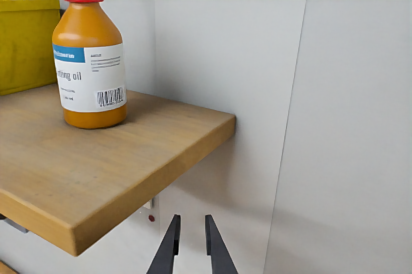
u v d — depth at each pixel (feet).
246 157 0.896
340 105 0.724
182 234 1.144
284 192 0.876
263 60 0.777
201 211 1.057
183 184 1.056
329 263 0.881
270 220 0.929
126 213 0.551
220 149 0.932
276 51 0.753
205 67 0.864
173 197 1.102
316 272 0.913
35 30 0.959
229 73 0.834
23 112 0.823
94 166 0.598
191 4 0.821
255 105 0.828
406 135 0.678
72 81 0.687
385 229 0.770
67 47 0.658
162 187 0.630
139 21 0.924
